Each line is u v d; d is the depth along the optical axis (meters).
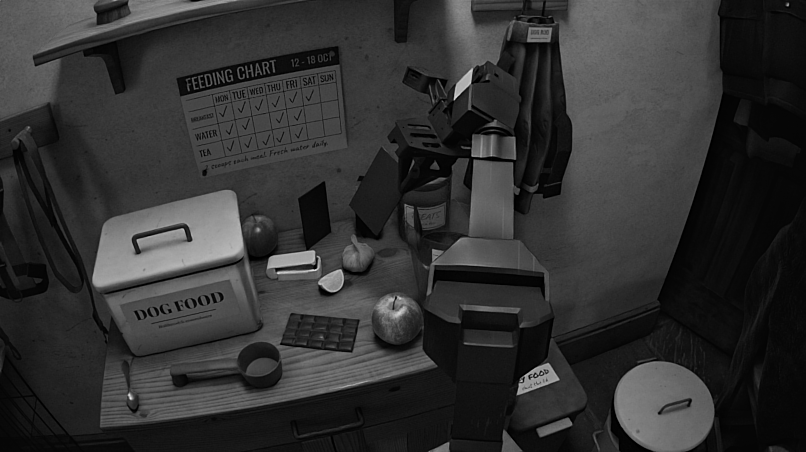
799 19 0.724
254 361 0.761
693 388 1.110
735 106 1.369
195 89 0.826
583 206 1.315
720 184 1.528
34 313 0.947
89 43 0.556
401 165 0.702
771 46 0.783
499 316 0.375
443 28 0.918
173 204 0.810
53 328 0.990
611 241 1.442
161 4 0.651
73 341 1.032
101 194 0.867
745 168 1.432
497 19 0.939
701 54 1.147
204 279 0.717
